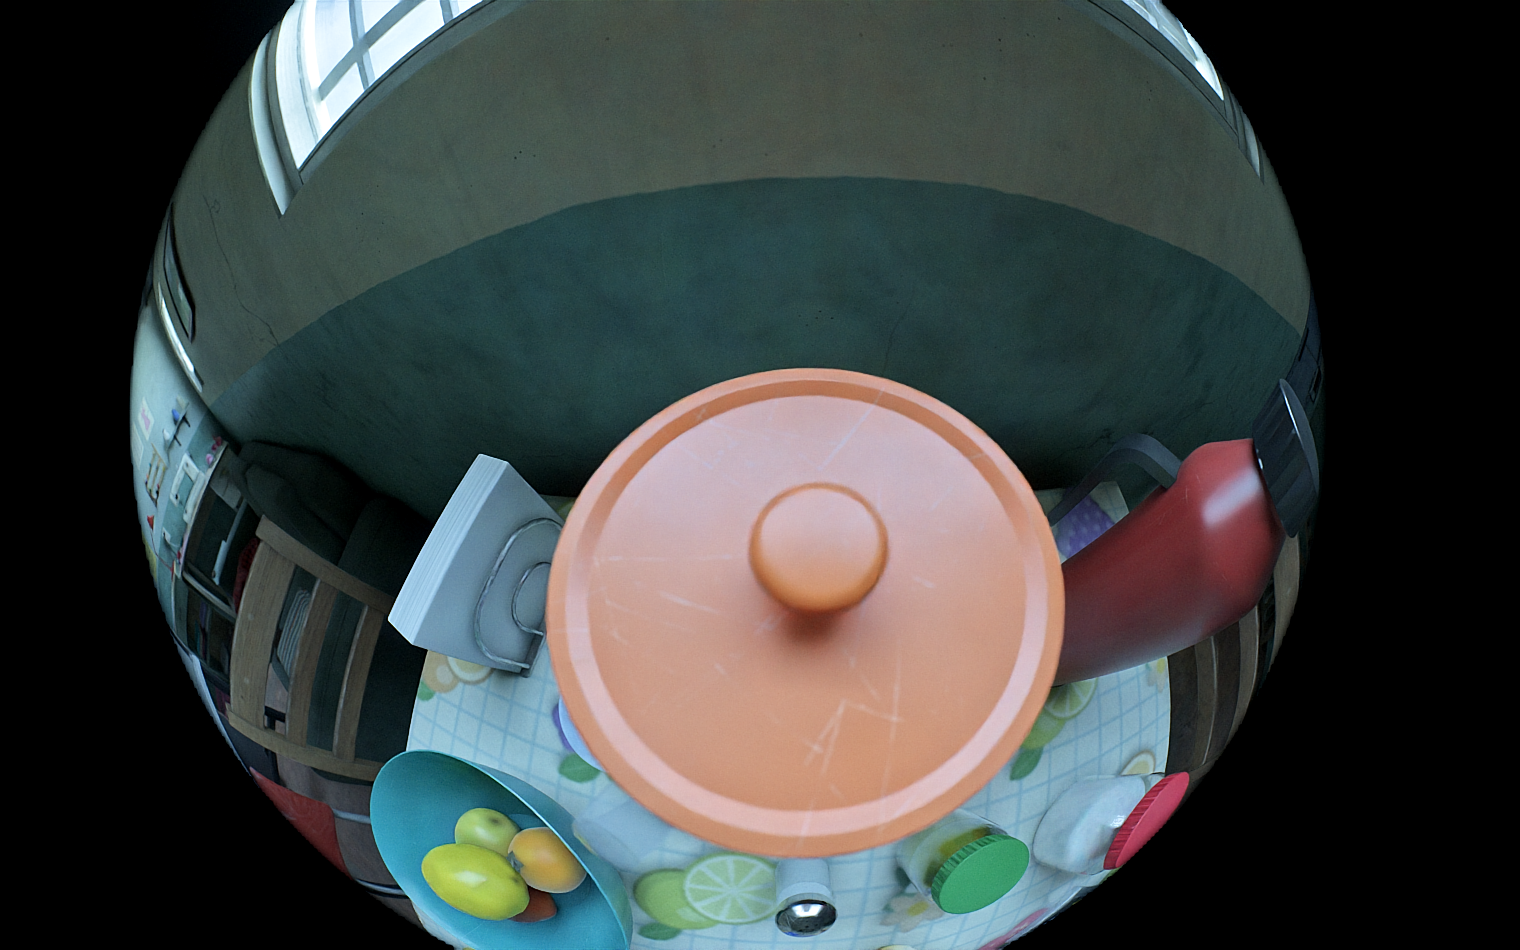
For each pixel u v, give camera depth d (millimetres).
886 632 62
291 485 444
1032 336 216
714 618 69
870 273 204
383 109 113
